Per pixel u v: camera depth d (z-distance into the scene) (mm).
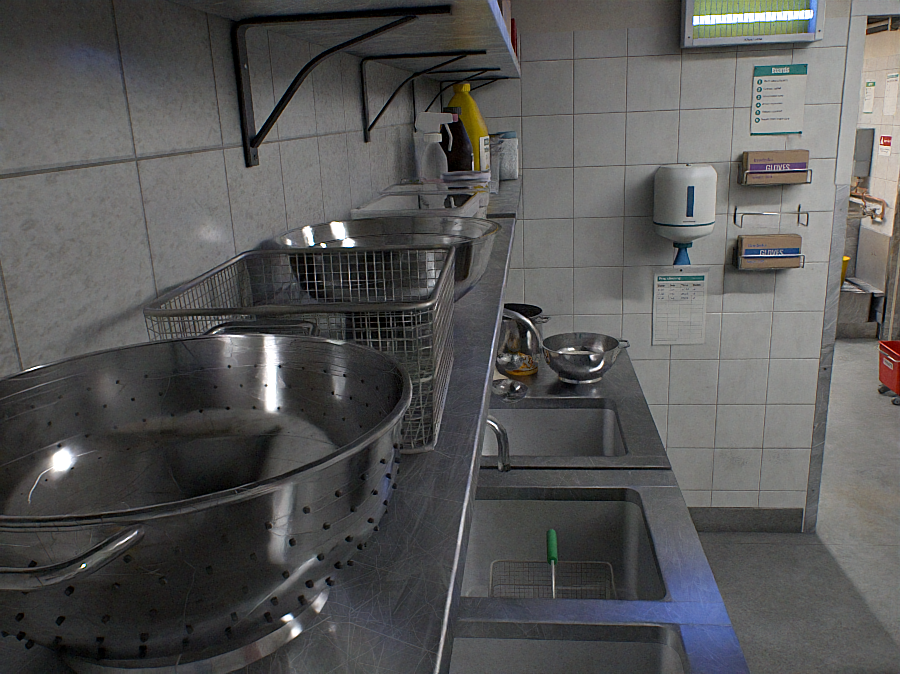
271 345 507
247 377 513
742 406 3266
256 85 981
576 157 3043
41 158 551
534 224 3132
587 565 2044
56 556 287
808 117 2922
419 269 860
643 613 1476
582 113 2994
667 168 2856
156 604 301
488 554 2062
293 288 1079
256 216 975
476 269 919
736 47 2877
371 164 1668
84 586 293
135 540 276
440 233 1082
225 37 884
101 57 629
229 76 894
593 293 3190
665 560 1644
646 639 1456
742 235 3037
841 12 2812
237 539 304
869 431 4392
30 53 541
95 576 291
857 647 2680
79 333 595
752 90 2914
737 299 3141
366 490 353
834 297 3101
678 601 1508
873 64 6087
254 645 374
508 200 2209
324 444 494
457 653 1505
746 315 3156
